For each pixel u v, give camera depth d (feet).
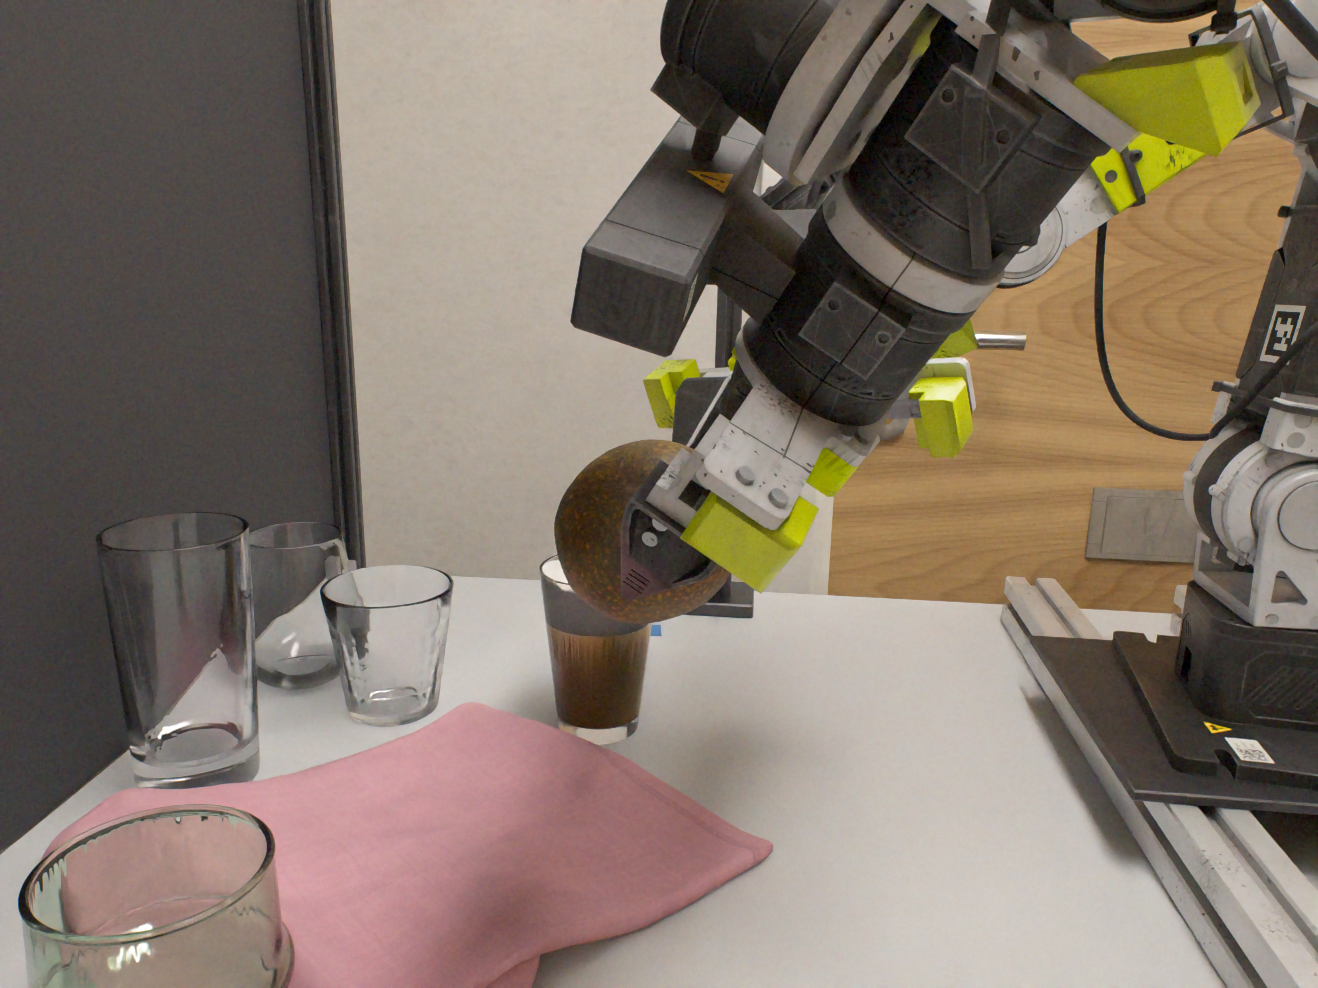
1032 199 0.904
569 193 3.430
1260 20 1.597
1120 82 0.814
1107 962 1.550
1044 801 1.974
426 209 3.499
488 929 1.480
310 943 1.396
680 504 1.039
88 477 1.946
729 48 0.953
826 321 0.977
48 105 1.807
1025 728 2.258
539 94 3.362
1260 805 1.710
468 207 3.481
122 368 2.034
